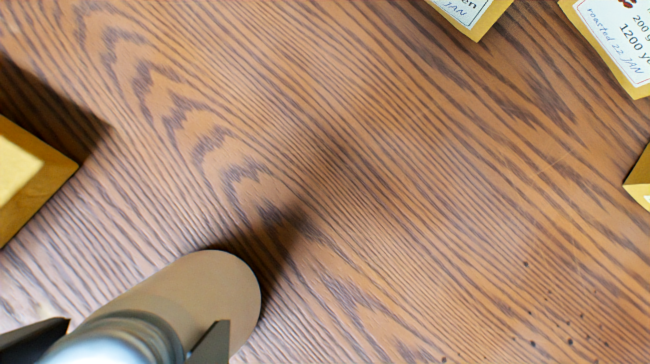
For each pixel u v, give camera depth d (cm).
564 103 29.0
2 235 20.2
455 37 28.6
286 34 26.3
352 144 25.5
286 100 25.3
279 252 23.2
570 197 27.4
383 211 24.9
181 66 24.6
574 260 26.5
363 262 24.0
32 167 19.4
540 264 26.0
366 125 25.9
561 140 28.3
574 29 30.6
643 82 27.7
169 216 22.6
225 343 13.0
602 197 27.9
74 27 23.9
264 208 23.6
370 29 27.5
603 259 26.9
